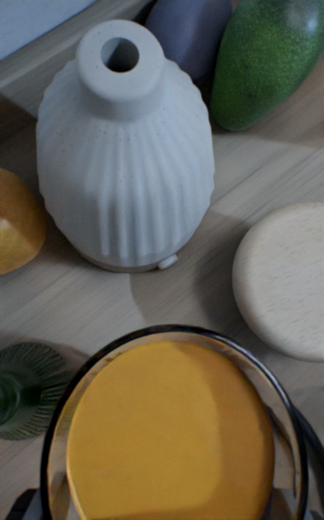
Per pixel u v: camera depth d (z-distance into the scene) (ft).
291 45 0.791
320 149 1.038
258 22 0.791
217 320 0.927
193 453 0.479
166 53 0.898
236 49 0.833
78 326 0.905
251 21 0.799
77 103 0.519
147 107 0.496
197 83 0.980
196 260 0.955
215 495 0.471
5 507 0.823
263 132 1.039
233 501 0.471
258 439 0.487
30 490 0.470
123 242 0.690
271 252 0.766
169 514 0.465
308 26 0.781
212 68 0.957
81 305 0.915
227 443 0.484
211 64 0.940
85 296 0.920
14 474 0.836
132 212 0.605
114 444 0.476
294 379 0.909
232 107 0.924
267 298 0.747
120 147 0.527
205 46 0.898
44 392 0.743
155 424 0.483
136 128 0.515
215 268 0.953
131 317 0.916
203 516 0.466
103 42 0.474
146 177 0.560
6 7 0.784
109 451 0.474
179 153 0.568
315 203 0.804
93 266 0.937
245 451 0.483
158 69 0.474
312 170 1.024
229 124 0.975
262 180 1.010
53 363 0.885
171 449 0.479
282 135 1.040
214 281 0.946
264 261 0.762
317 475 0.870
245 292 0.755
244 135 1.034
